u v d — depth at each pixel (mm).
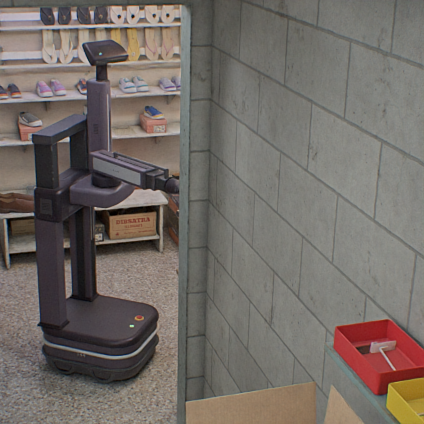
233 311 3290
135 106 6126
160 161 6336
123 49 4271
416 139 1916
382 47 2023
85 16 5676
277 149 2710
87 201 4226
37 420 4146
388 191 2059
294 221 2632
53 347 4487
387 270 2099
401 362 1996
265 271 2915
